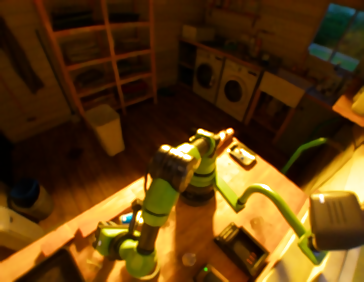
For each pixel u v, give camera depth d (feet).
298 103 5.882
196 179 1.862
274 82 6.171
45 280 1.423
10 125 5.716
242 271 1.700
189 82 10.103
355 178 1.477
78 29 4.517
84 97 7.111
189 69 10.481
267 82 6.397
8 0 3.616
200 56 8.323
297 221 1.047
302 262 1.088
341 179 1.829
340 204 0.648
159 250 1.799
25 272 1.357
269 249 1.895
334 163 2.675
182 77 10.350
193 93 10.189
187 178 0.832
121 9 5.906
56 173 5.558
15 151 5.990
